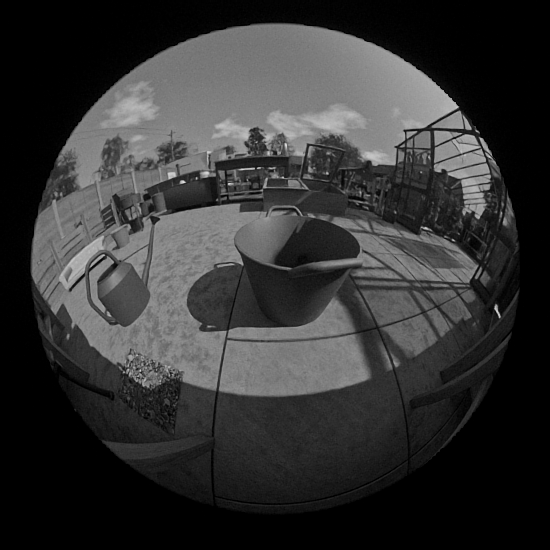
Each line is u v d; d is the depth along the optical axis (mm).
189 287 613
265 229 547
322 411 230
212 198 2277
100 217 1469
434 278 641
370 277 678
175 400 212
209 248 932
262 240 556
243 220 1429
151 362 286
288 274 257
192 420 179
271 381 314
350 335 422
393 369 282
